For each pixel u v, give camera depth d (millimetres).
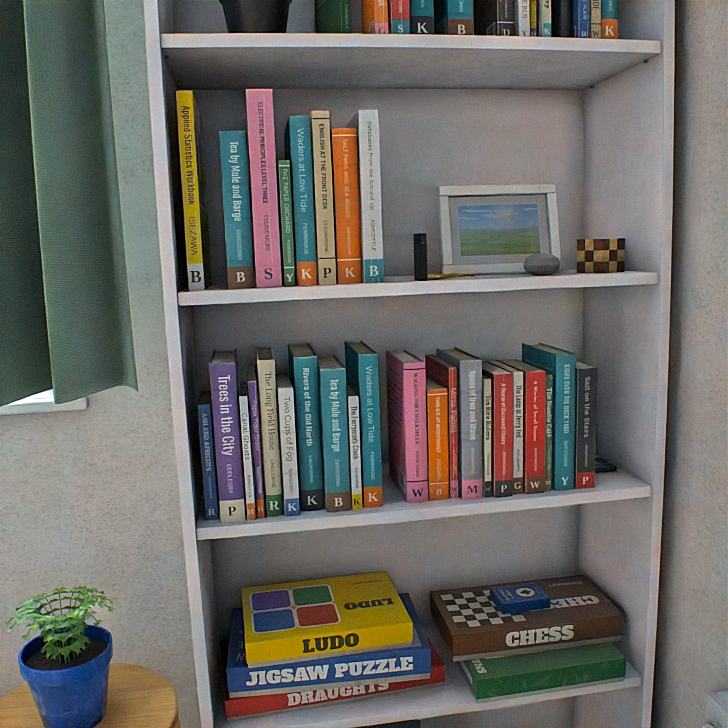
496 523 1395
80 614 1040
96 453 1290
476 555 1399
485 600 1302
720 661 1059
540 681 1161
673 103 1046
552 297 1341
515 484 1132
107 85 1064
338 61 1042
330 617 1174
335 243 1047
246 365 1272
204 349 1256
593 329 1316
